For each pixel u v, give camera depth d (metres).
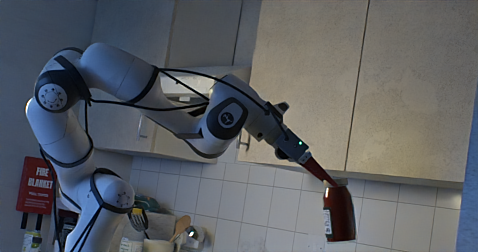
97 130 3.755
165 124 2.238
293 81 2.875
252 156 2.965
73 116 2.225
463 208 1.951
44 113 2.177
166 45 3.469
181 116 2.254
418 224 2.803
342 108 2.687
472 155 1.957
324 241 3.095
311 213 3.170
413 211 2.827
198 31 3.552
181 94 3.130
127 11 3.736
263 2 3.061
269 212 3.339
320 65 2.792
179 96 3.213
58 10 3.851
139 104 2.151
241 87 2.208
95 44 2.129
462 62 2.378
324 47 2.792
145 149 3.456
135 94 2.124
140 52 3.604
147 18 3.608
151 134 3.442
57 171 2.255
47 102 2.090
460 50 2.390
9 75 3.720
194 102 3.360
